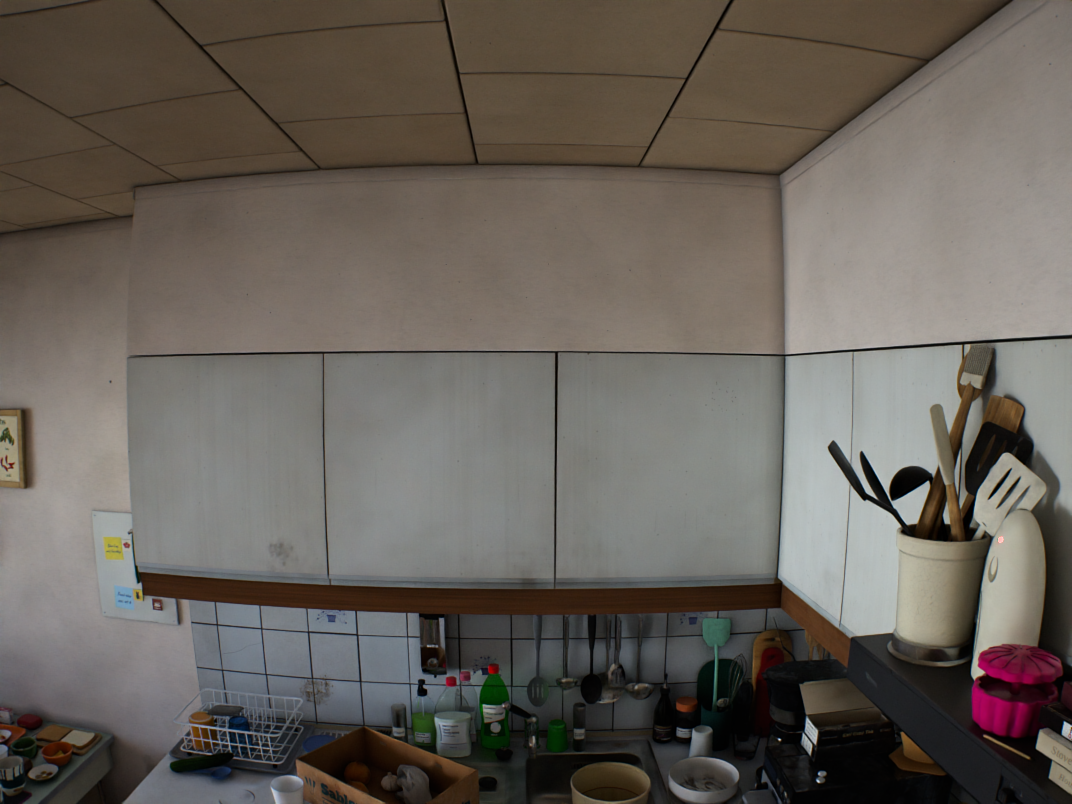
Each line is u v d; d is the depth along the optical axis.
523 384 1.741
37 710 2.065
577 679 2.055
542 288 1.733
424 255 1.722
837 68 1.059
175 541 1.735
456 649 2.090
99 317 2.017
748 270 1.744
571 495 1.756
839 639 1.429
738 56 1.055
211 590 1.767
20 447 2.003
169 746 2.082
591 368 1.744
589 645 2.051
